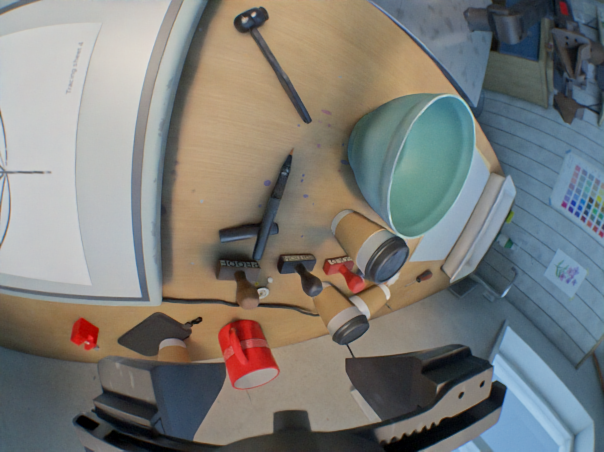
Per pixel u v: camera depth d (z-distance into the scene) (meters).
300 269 0.293
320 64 0.186
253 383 0.305
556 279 0.792
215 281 0.271
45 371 0.147
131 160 0.115
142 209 0.138
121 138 0.105
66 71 0.057
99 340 0.218
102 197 0.115
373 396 0.092
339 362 0.460
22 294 0.090
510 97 1.009
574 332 0.585
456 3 0.225
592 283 0.536
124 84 0.088
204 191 0.206
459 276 0.706
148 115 0.108
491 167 0.527
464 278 1.138
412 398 0.065
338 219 0.298
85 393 0.177
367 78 0.216
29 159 0.065
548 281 0.844
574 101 0.120
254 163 0.216
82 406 0.154
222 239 0.228
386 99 0.243
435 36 0.261
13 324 0.109
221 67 0.151
